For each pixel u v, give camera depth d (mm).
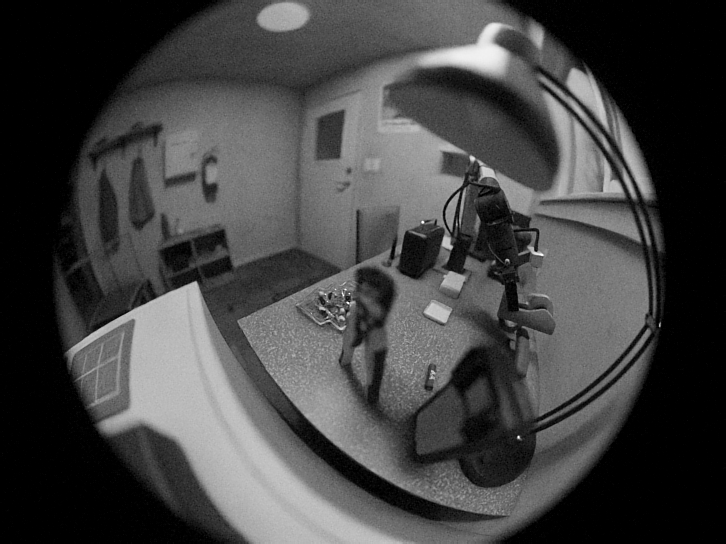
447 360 290
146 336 82
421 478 106
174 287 1203
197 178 1162
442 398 140
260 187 1820
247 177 1630
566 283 237
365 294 171
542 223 482
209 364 92
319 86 1316
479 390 89
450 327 373
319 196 1945
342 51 726
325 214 1975
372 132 1242
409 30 369
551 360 194
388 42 563
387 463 132
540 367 223
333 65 963
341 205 1771
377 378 188
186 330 111
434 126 128
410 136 1069
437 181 1094
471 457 109
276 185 1977
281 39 429
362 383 249
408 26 324
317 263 2215
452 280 517
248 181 1663
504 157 108
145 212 761
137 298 551
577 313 162
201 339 109
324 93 1328
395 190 1337
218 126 1042
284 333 323
